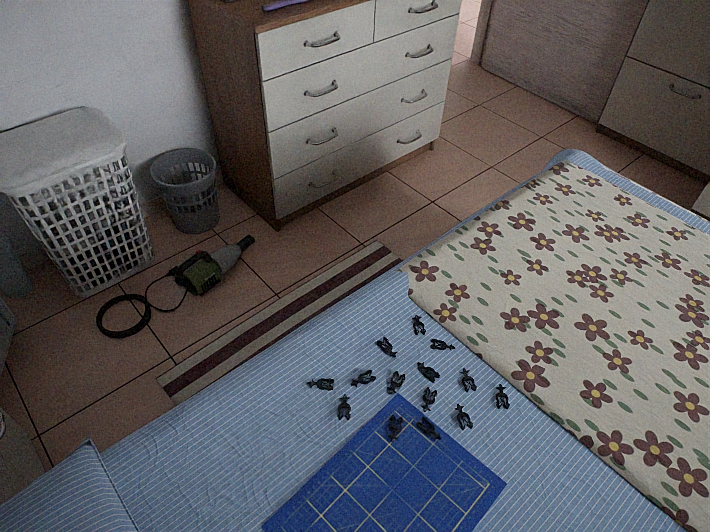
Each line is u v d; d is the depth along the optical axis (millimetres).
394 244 2110
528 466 788
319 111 1889
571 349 932
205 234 2119
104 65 1724
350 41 1786
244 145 1978
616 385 882
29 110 1648
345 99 1934
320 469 774
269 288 1925
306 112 1839
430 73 2189
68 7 1557
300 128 1865
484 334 953
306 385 874
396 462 784
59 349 1712
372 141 2191
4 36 1490
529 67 2967
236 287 1924
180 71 1919
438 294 1015
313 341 931
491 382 890
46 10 1523
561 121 2826
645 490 763
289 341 930
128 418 1549
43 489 657
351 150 2131
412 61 2066
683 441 814
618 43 2514
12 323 1680
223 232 2131
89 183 1596
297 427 822
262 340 1751
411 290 1025
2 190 1439
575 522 733
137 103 1878
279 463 781
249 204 2233
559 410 850
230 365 1681
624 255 1109
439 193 2351
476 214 1200
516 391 879
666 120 2435
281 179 1951
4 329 1625
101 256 1935
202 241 2093
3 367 1659
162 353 1713
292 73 1697
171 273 1945
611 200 1238
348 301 1000
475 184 2406
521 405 860
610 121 2649
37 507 634
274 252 2057
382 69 1976
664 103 2406
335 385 877
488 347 934
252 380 871
